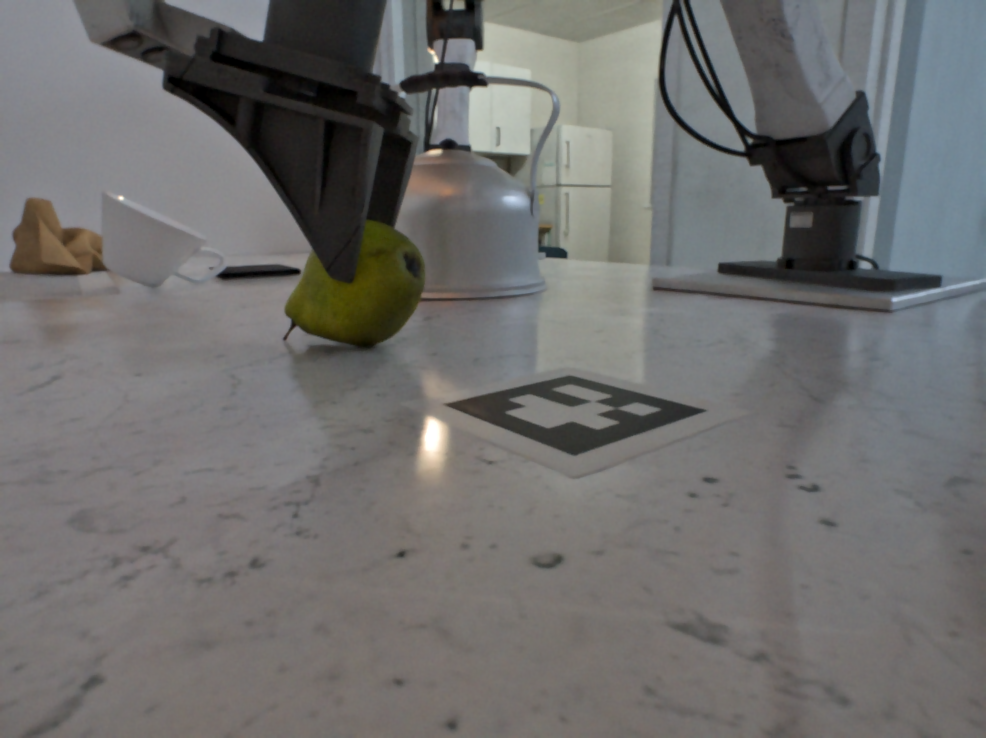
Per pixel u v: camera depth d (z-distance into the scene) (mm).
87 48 1038
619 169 5638
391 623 118
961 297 540
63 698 100
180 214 1167
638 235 5591
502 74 4905
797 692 100
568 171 5063
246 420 236
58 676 105
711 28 1259
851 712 96
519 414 238
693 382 281
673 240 1403
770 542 145
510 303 534
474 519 157
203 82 289
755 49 505
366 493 173
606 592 127
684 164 1352
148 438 218
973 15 1347
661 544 145
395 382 287
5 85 984
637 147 5455
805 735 92
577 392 267
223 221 1214
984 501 164
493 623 117
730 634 114
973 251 1747
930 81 1214
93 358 342
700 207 1339
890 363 312
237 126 299
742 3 484
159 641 113
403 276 334
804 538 147
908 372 294
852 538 146
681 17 498
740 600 123
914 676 103
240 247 1242
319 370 310
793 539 146
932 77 1218
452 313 484
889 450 199
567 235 5184
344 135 307
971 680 102
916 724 93
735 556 139
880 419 229
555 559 139
